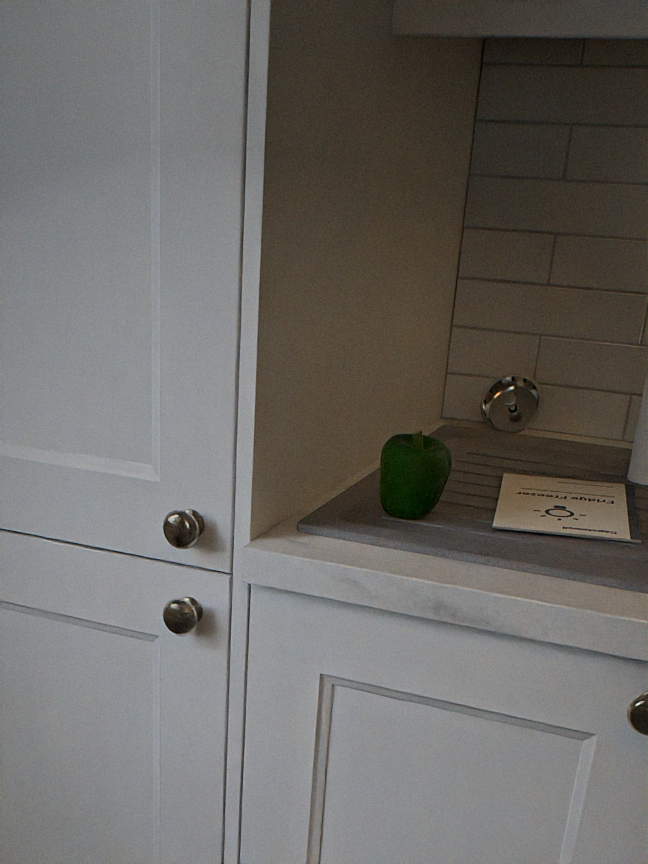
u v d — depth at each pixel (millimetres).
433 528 1266
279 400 1210
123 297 1184
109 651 1384
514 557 1176
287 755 1325
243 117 1050
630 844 1187
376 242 1338
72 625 1391
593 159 1491
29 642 1432
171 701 1364
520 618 1115
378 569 1164
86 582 1345
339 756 1306
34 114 1143
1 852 1615
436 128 1419
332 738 1300
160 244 1134
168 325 1166
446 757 1247
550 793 1212
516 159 1529
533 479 1414
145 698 1390
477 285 1616
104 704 1422
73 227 1175
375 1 1181
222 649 1302
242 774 1370
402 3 1216
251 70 1030
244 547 1213
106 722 1433
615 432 1620
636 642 1076
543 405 1646
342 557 1192
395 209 1365
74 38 1094
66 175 1155
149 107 1091
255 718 1323
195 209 1104
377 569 1164
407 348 1518
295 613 1243
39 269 1211
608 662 1117
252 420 1170
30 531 1349
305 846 1369
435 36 1222
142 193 1129
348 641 1229
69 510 1312
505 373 1650
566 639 1104
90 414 1258
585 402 1620
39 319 1236
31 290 1226
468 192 1571
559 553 1206
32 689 1462
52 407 1275
